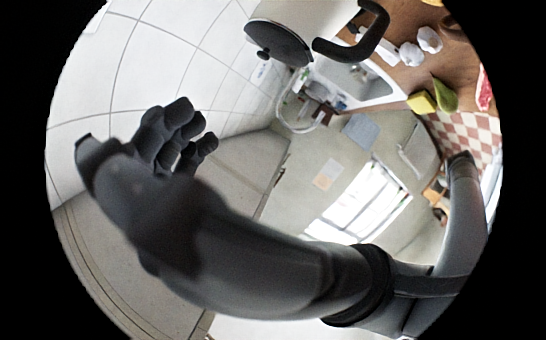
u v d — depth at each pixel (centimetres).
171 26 10.1
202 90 29.3
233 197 33.0
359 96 59.8
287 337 63.8
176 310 6.3
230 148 55.8
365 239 185.9
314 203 172.5
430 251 91.9
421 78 15.2
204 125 7.9
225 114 48.7
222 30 19.9
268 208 189.1
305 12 9.2
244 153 59.3
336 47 11.1
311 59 14.4
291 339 60.9
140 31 6.2
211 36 19.0
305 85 99.3
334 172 154.3
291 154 159.8
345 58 11.3
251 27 11.8
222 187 33.7
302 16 9.6
